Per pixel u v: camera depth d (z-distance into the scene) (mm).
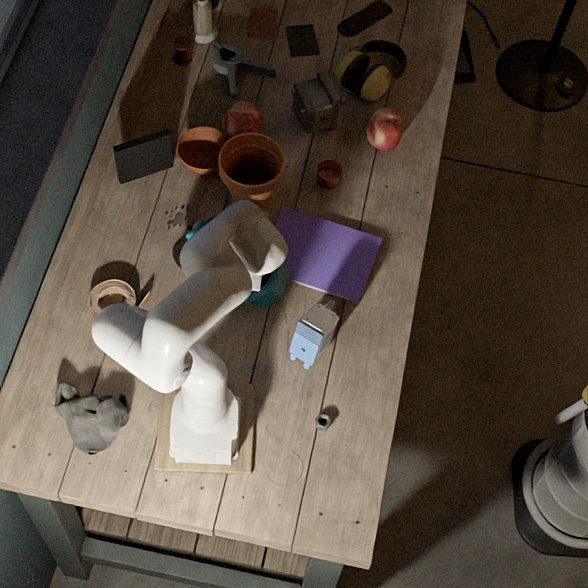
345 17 2529
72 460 1924
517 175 3393
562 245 3265
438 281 3172
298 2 2545
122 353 1537
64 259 2075
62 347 2039
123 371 2021
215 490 1911
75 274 2124
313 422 1990
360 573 2709
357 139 2342
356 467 1950
